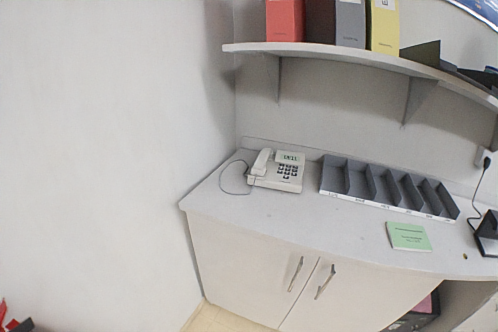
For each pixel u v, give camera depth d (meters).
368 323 0.486
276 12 0.406
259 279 0.640
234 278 0.718
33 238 0.246
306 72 0.691
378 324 0.464
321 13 0.549
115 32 0.321
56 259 0.292
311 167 0.781
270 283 0.622
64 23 0.218
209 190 0.666
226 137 0.896
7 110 0.179
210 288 0.883
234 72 0.832
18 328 0.124
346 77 0.622
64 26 0.221
